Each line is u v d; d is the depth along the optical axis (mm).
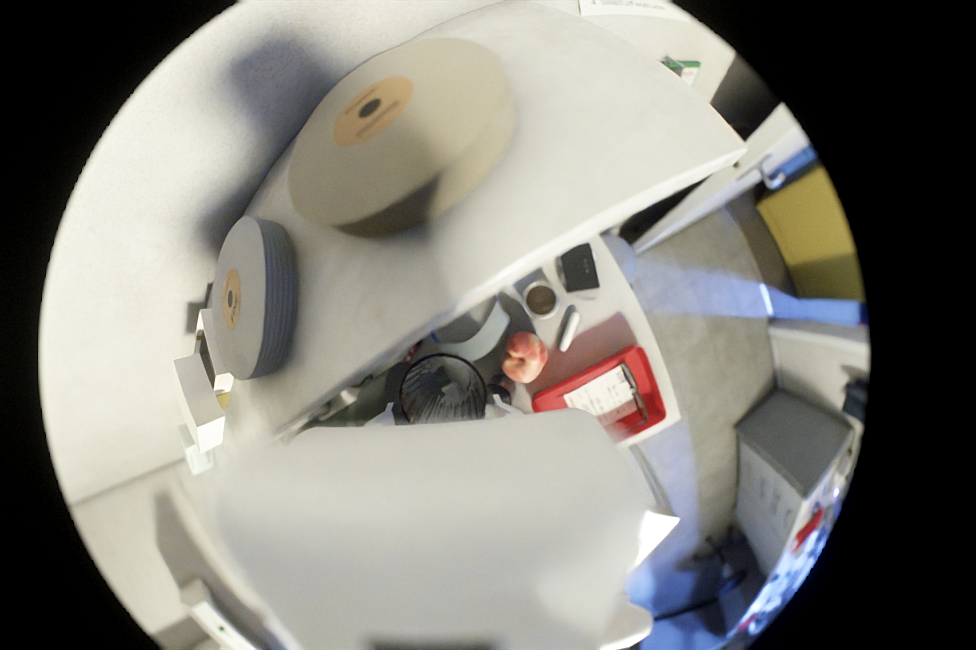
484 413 191
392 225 89
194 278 164
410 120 63
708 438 985
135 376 162
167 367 222
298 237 122
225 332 134
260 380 160
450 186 75
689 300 968
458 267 91
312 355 128
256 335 113
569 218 73
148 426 268
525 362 427
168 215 86
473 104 55
